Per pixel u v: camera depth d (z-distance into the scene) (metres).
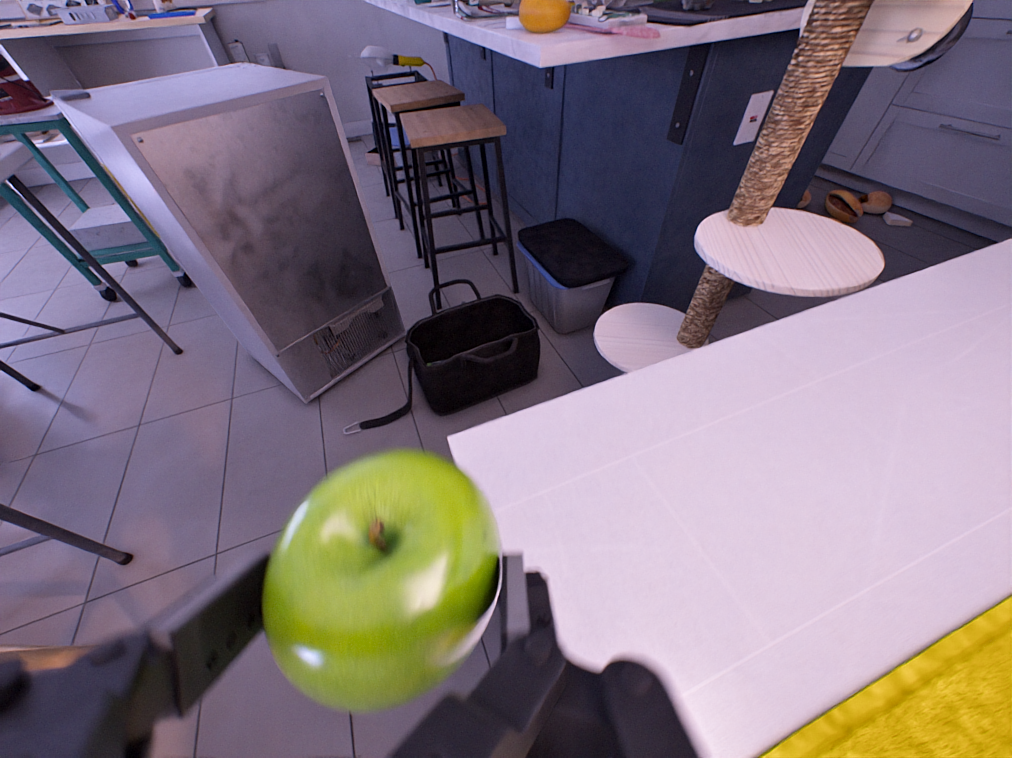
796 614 0.245
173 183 0.826
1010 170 1.712
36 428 1.363
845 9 0.518
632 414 0.354
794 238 0.705
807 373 0.377
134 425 1.351
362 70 3.212
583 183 1.562
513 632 0.085
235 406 1.388
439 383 1.181
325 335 1.287
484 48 1.998
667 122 1.089
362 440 1.262
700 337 0.957
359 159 3.076
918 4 0.556
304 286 1.153
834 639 0.235
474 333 1.427
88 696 0.069
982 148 1.764
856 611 0.244
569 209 1.726
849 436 0.328
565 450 0.332
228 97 0.841
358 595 0.098
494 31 0.875
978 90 1.726
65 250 1.677
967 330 0.406
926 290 0.453
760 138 0.662
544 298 1.547
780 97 0.611
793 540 0.274
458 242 2.112
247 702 0.826
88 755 0.056
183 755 0.777
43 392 1.481
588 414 0.356
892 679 0.219
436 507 0.111
